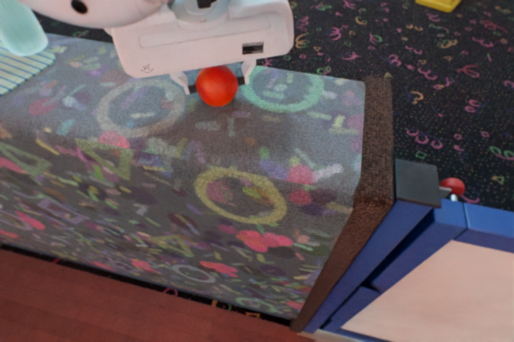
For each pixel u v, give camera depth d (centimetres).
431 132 164.3
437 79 193.2
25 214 69.4
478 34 227.5
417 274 51.2
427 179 33.5
